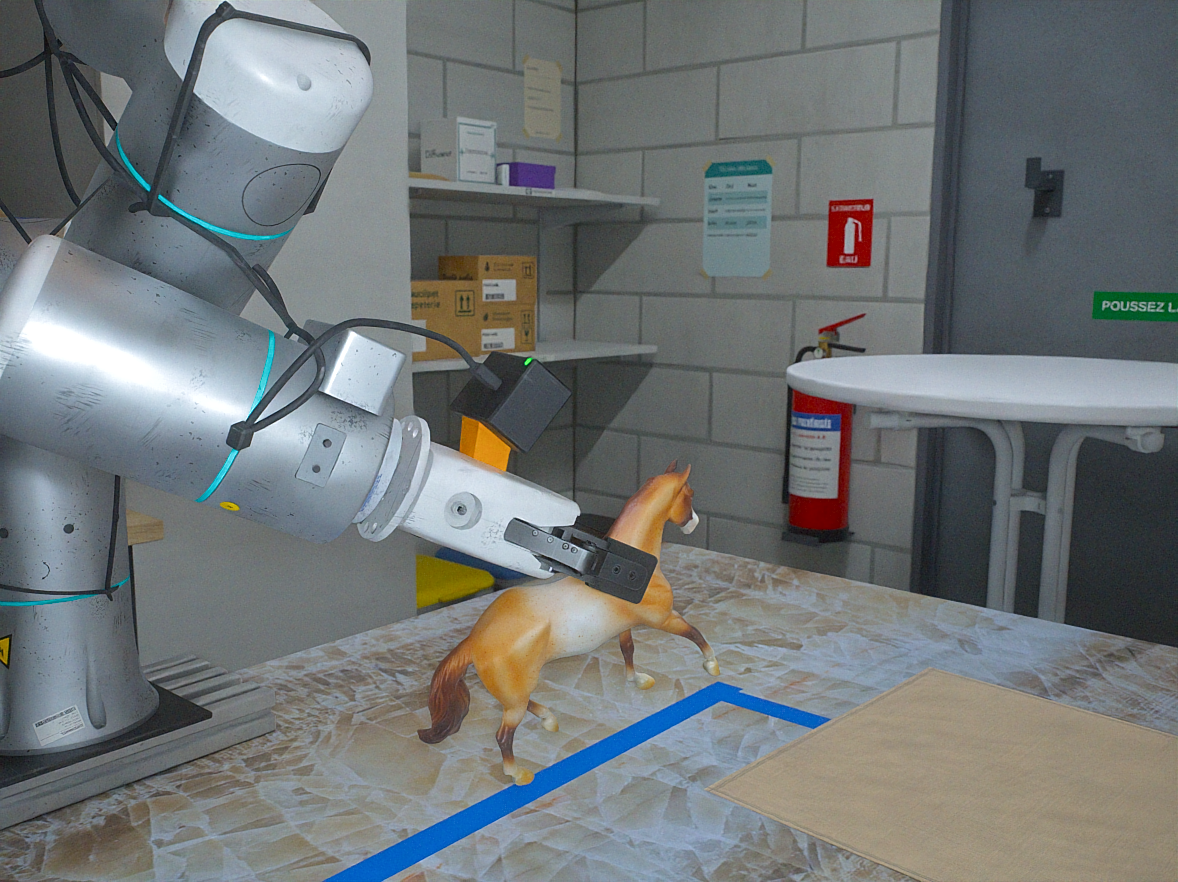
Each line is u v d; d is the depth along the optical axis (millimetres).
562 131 3147
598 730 1037
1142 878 789
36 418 501
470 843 832
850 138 2617
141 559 1798
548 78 3078
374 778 937
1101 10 2287
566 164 3172
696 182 2926
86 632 896
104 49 547
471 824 860
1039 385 1653
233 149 517
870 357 2159
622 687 1144
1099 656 1247
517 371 622
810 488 2602
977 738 1024
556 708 1089
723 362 2934
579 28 3134
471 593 2519
